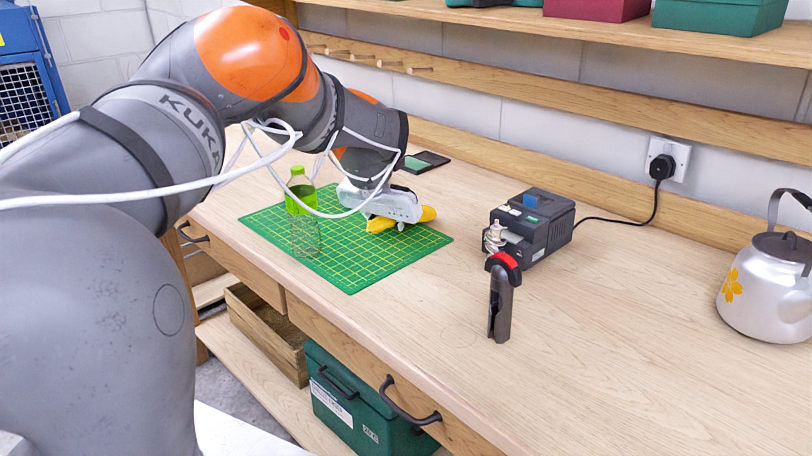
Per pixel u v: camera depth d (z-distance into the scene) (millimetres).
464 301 1059
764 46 808
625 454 754
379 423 1446
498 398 845
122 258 388
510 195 1454
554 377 881
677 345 938
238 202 1462
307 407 1789
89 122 498
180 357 425
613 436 780
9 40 2381
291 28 742
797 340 912
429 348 947
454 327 993
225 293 2105
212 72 677
